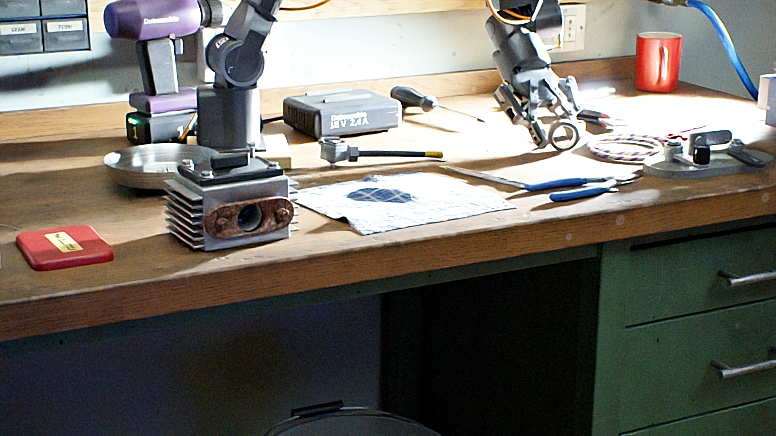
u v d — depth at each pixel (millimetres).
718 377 1812
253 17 1688
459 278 1534
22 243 1373
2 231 1445
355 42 2102
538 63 1837
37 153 1790
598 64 2312
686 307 1748
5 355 1303
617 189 1621
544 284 1836
